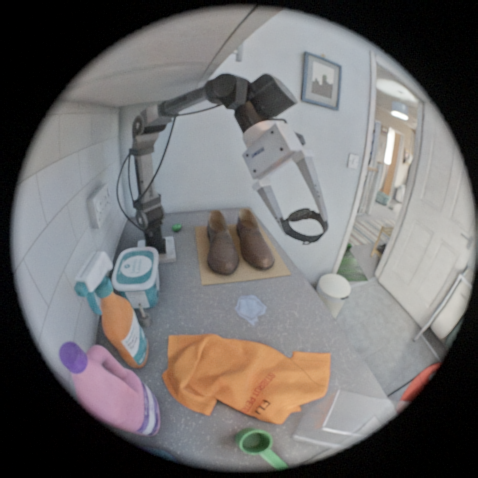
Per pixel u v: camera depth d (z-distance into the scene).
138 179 0.547
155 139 0.519
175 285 0.574
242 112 0.307
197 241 0.770
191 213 0.972
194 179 0.922
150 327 0.440
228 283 0.602
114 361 0.208
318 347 0.426
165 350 0.394
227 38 0.142
